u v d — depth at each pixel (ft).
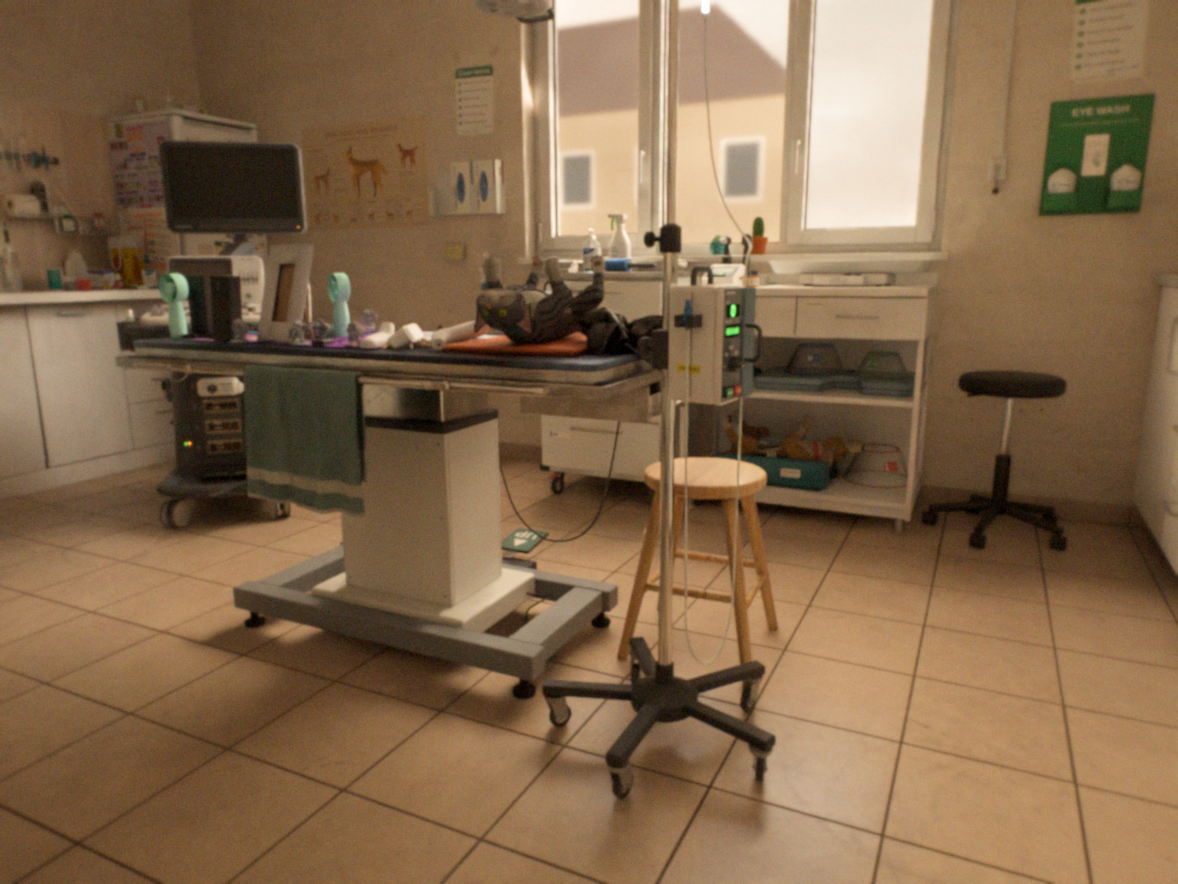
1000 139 9.391
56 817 4.621
